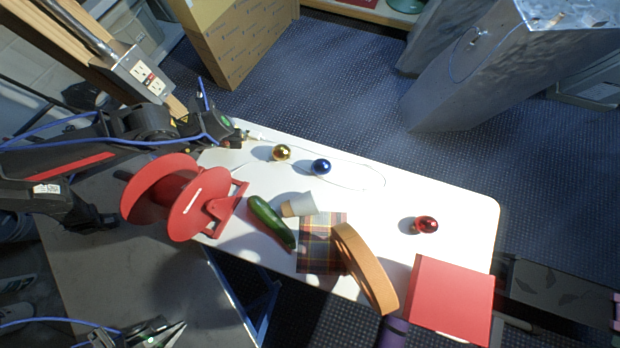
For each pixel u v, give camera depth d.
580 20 0.695
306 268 0.540
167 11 1.592
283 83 1.611
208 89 1.590
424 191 0.607
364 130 1.487
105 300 0.586
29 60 1.306
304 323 1.121
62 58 0.341
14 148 0.278
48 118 1.065
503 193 1.349
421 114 1.295
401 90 1.596
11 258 1.218
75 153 0.291
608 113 1.541
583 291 0.915
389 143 1.456
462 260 0.549
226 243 0.560
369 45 1.735
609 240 1.261
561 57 0.814
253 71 1.645
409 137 1.471
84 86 1.492
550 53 0.790
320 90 1.592
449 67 1.037
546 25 0.687
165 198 0.432
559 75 0.924
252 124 0.673
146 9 1.413
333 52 1.710
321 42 1.743
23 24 0.270
